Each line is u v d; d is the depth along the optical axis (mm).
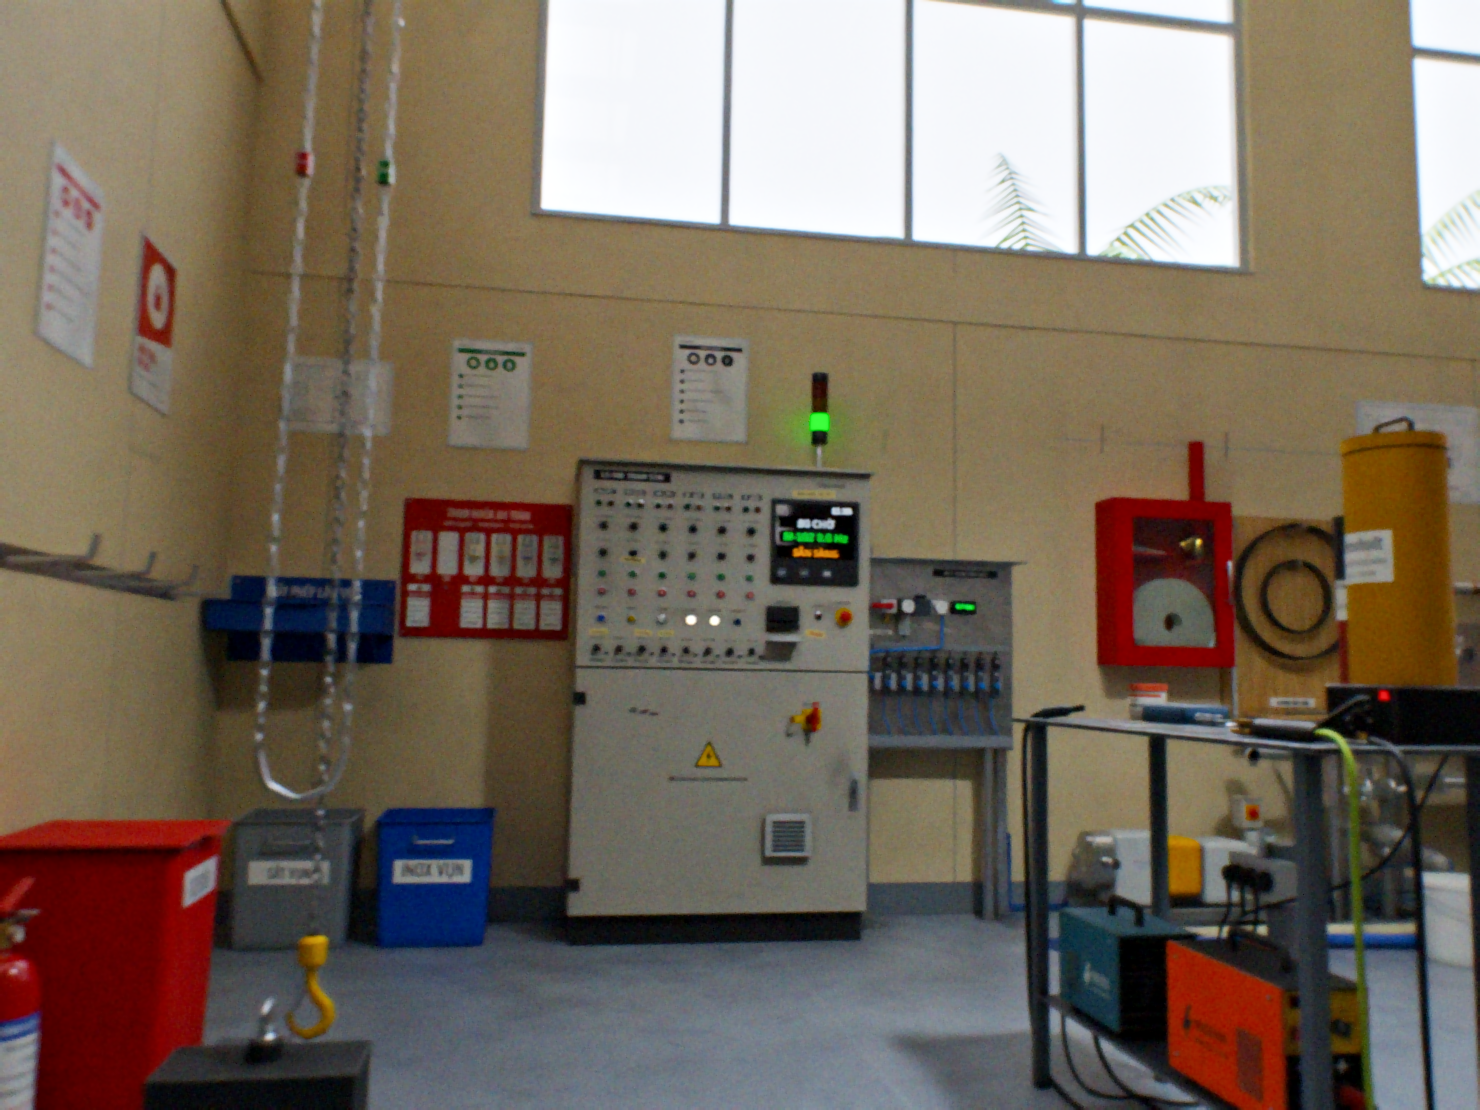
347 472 4270
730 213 4655
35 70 2483
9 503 2438
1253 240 5006
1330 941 4010
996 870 4463
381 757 4191
